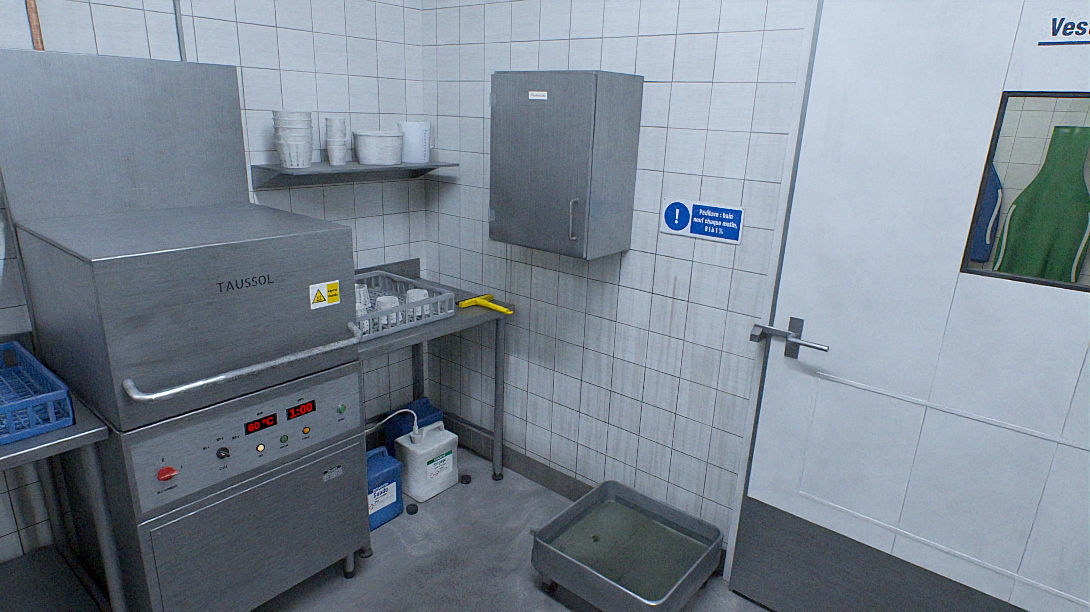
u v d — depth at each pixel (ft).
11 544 6.872
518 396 9.777
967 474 5.873
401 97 9.452
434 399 11.159
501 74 7.394
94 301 4.998
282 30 7.893
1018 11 4.969
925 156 5.564
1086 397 5.197
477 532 8.710
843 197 6.057
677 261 7.546
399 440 9.333
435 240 10.260
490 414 10.284
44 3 6.102
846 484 6.611
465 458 10.533
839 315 6.305
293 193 8.475
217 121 7.365
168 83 6.894
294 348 6.340
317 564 7.141
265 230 6.175
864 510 6.548
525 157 7.420
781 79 6.376
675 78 7.088
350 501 7.310
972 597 6.059
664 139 7.326
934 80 5.408
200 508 5.942
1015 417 5.540
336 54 8.511
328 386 6.743
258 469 6.320
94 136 6.486
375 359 10.160
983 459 5.764
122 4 6.578
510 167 7.600
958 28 5.230
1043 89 4.971
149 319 5.246
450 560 8.151
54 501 6.918
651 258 7.765
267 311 6.032
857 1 5.648
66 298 5.506
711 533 7.834
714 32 6.706
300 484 6.728
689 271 7.473
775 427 6.983
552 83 6.960
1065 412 5.308
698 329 7.556
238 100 7.493
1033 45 4.955
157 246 5.345
